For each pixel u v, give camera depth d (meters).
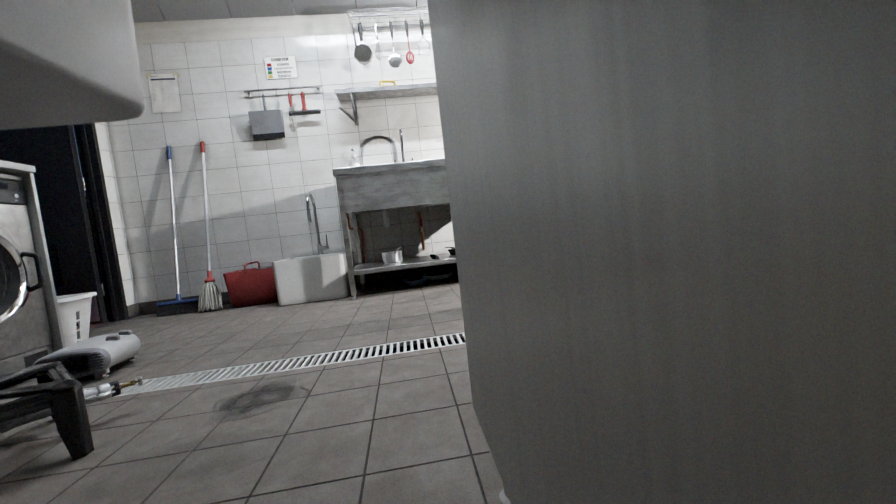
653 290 0.116
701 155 0.091
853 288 0.063
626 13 0.112
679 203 0.100
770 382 0.081
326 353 1.422
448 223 3.242
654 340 0.118
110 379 1.407
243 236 3.040
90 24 0.282
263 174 3.034
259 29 2.974
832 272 0.066
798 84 0.068
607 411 0.154
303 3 2.954
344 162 3.107
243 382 1.215
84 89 0.280
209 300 2.743
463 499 0.588
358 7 3.034
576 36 0.143
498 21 0.233
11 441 0.976
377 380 1.105
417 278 2.901
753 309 0.082
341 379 1.144
